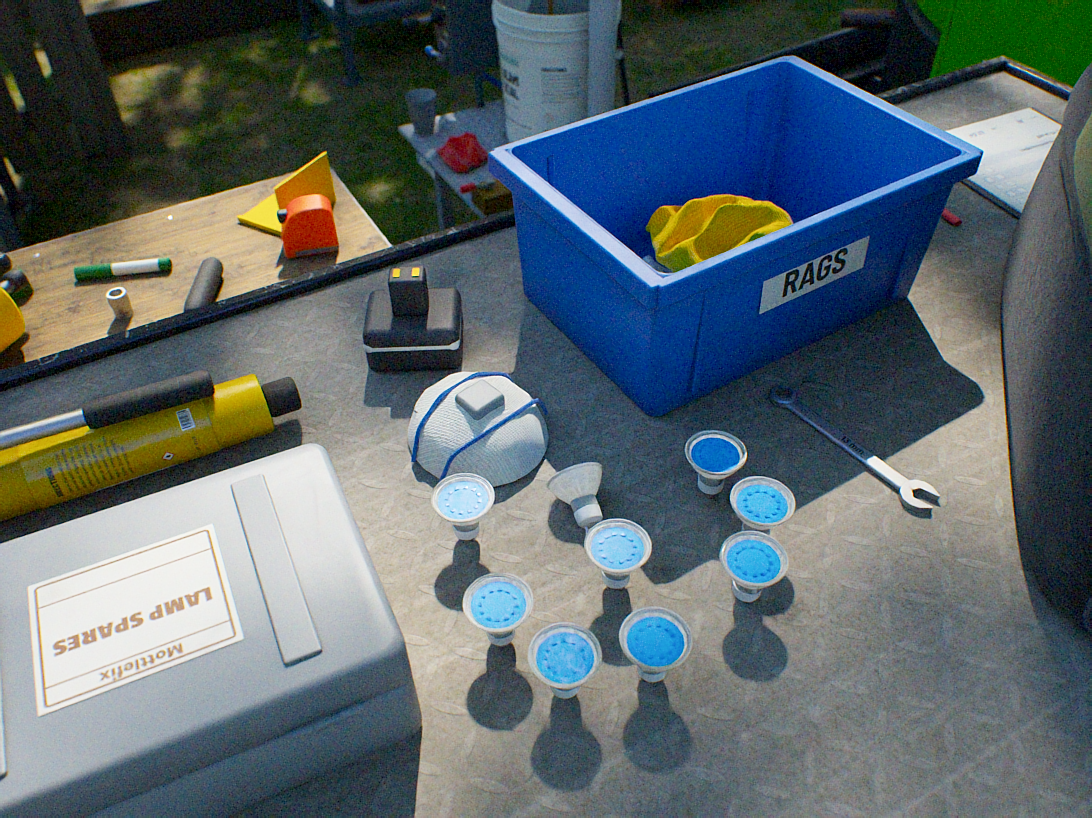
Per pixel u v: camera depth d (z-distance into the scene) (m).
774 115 1.038
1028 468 0.714
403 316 0.881
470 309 0.972
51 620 0.575
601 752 0.624
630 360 0.829
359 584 0.591
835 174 0.998
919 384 0.877
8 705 0.534
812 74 0.976
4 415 0.870
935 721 0.634
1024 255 0.837
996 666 0.663
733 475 0.799
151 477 0.810
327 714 0.566
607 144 0.932
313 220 1.321
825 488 0.787
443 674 0.668
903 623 0.691
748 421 0.846
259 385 0.813
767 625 0.692
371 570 0.600
